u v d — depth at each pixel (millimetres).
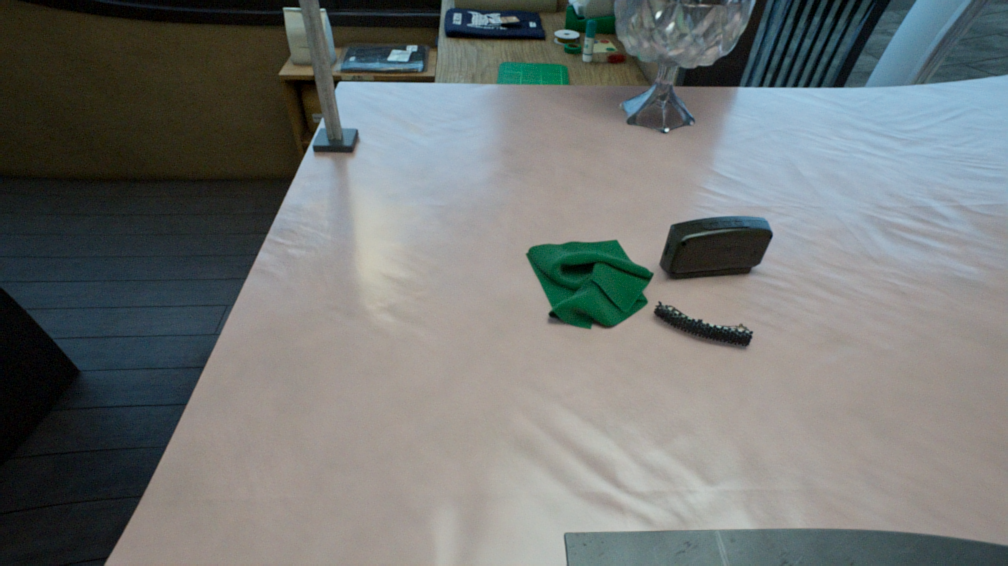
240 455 457
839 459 468
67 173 2408
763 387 523
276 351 541
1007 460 478
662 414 497
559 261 616
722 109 988
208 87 2178
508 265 648
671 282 633
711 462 463
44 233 2135
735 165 838
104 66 2115
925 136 921
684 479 451
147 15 1995
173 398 1585
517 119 938
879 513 435
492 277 631
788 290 628
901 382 533
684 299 612
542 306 597
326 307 588
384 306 591
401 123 914
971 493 454
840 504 439
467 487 441
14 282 1929
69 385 1610
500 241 682
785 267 658
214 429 474
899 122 961
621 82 1347
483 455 462
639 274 620
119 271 1984
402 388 511
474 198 753
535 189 774
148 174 2425
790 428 490
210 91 2189
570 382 521
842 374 538
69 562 1268
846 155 871
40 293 1892
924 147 892
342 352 542
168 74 2138
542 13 1750
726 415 498
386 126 905
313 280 619
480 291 613
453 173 801
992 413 512
